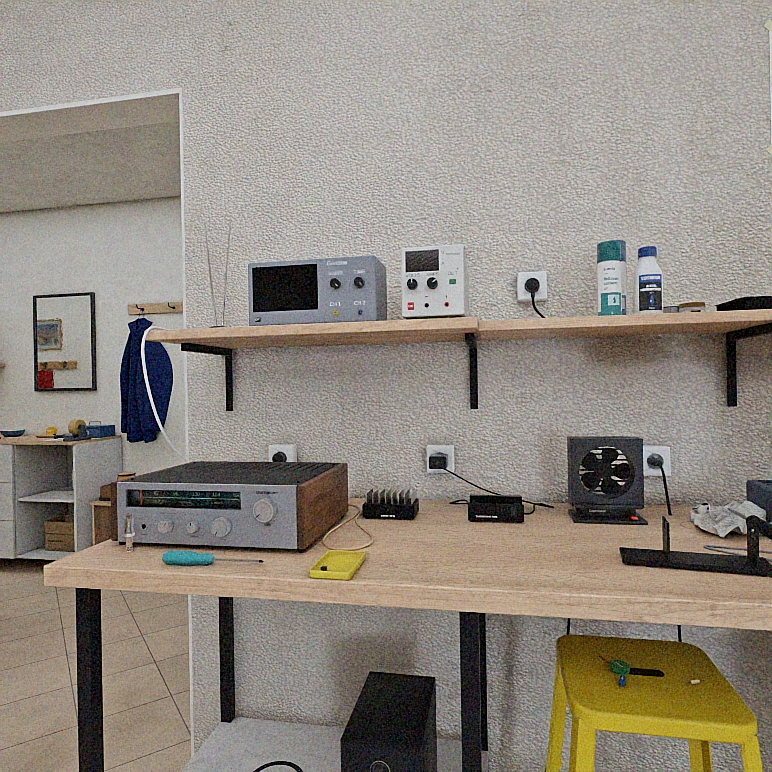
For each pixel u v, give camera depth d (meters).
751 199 1.296
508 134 1.404
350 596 0.839
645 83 1.341
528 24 1.394
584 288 1.370
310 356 1.510
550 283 1.386
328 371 1.500
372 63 1.473
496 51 1.410
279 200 1.526
